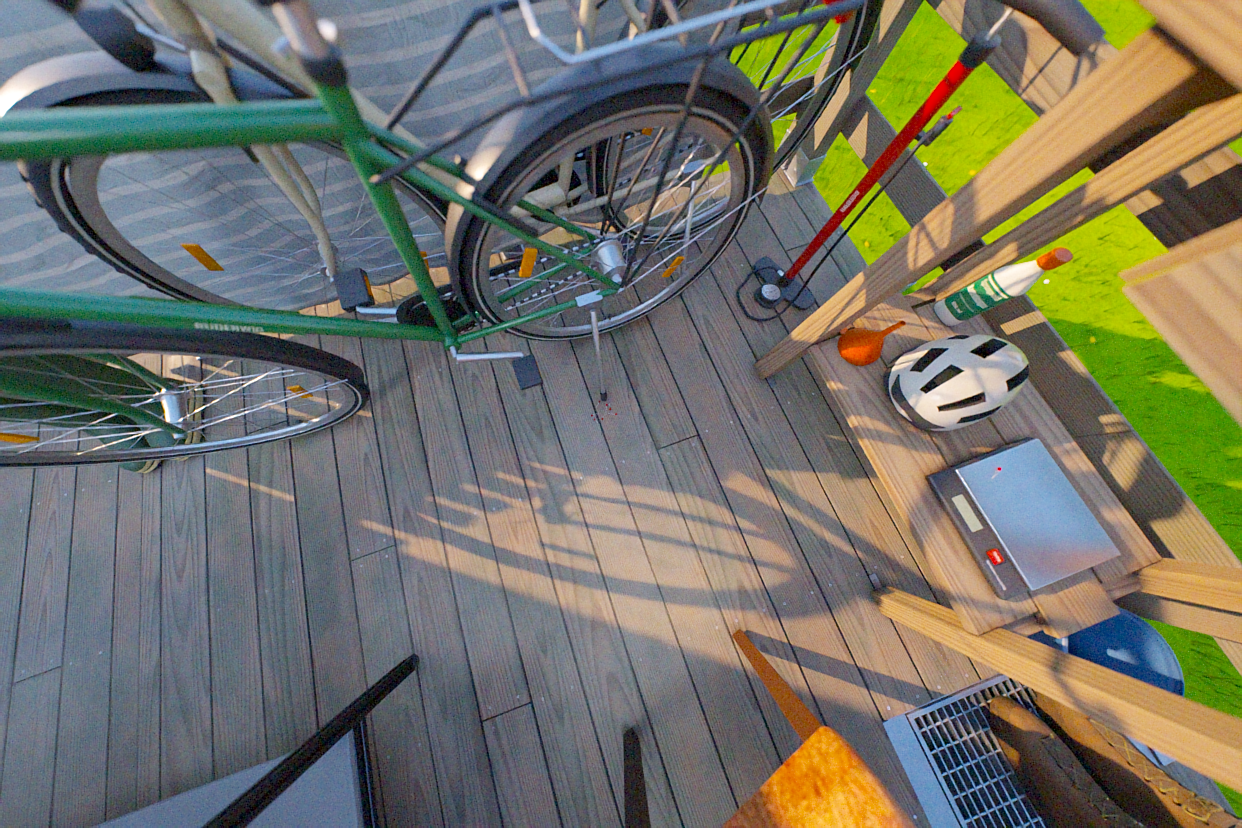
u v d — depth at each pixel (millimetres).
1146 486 657
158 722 818
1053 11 413
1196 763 368
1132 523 616
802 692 780
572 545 883
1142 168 467
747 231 1111
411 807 755
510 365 1022
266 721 809
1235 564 589
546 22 579
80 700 837
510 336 1047
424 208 678
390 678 729
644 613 835
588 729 778
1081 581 596
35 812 781
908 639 798
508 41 293
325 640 849
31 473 996
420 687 817
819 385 966
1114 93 277
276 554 908
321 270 706
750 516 883
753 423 946
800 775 437
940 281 754
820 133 997
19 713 835
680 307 1050
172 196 627
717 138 456
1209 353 276
